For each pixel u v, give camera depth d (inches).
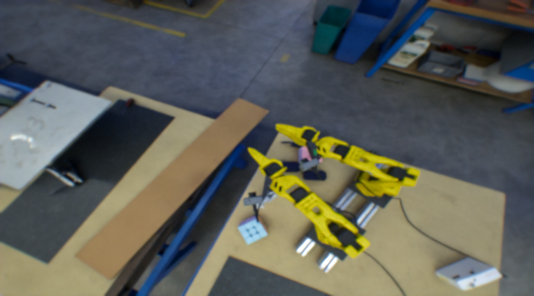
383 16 65.13
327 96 70.56
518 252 51.85
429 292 21.13
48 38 80.57
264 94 70.68
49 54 77.22
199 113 67.42
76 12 86.81
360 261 22.18
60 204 31.40
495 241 23.10
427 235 23.15
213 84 72.22
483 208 24.52
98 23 84.22
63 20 84.77
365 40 63.45
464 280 19.55
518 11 39.91
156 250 33.31
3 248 29.02
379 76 74.27
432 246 22.83
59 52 77.67
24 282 27.43
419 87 72.43
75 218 30.62
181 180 32.66
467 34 65.34
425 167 60.63
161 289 48.13
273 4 89.97
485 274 19.61
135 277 31.80
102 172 33.46
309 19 86.24
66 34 81.53
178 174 33.04
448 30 66.14
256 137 64.10
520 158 62.01
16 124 26.38
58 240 29.42
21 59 76.12
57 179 32.94
